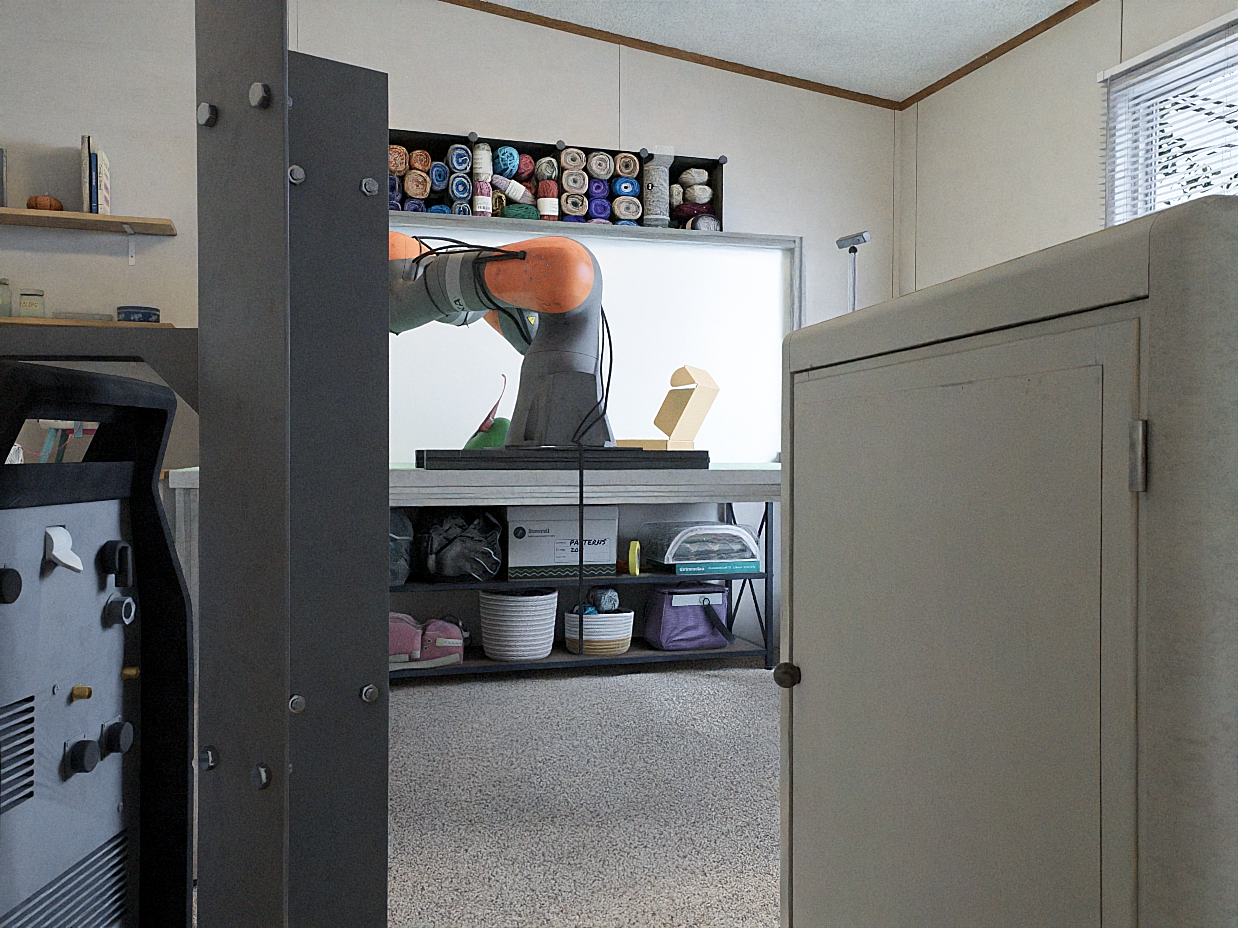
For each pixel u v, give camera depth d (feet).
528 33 13.317
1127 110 10.777
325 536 3.047
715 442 11.901
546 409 7.110
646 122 13.797
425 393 11.012
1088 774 2.218
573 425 7.059
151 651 3.205
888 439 3.156
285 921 2.305
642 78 13.772
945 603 2.814
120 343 2.654
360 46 12.712
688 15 12.892
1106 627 2.157
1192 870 1.940
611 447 7.111
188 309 12.182
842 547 3.502
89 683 2.919
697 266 11.813
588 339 7.412
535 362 7.259
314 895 3.045
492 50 13.184
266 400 2.330
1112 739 2.141
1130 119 10.832
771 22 12.865
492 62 13.186
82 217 11.291
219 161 2.440
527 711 10.834
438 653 11.871
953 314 2.772
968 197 13.438
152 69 12.043
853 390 3.412
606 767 8.968
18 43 11.650
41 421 10.803
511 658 12.101
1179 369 1.952
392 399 10.922
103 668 2.991
